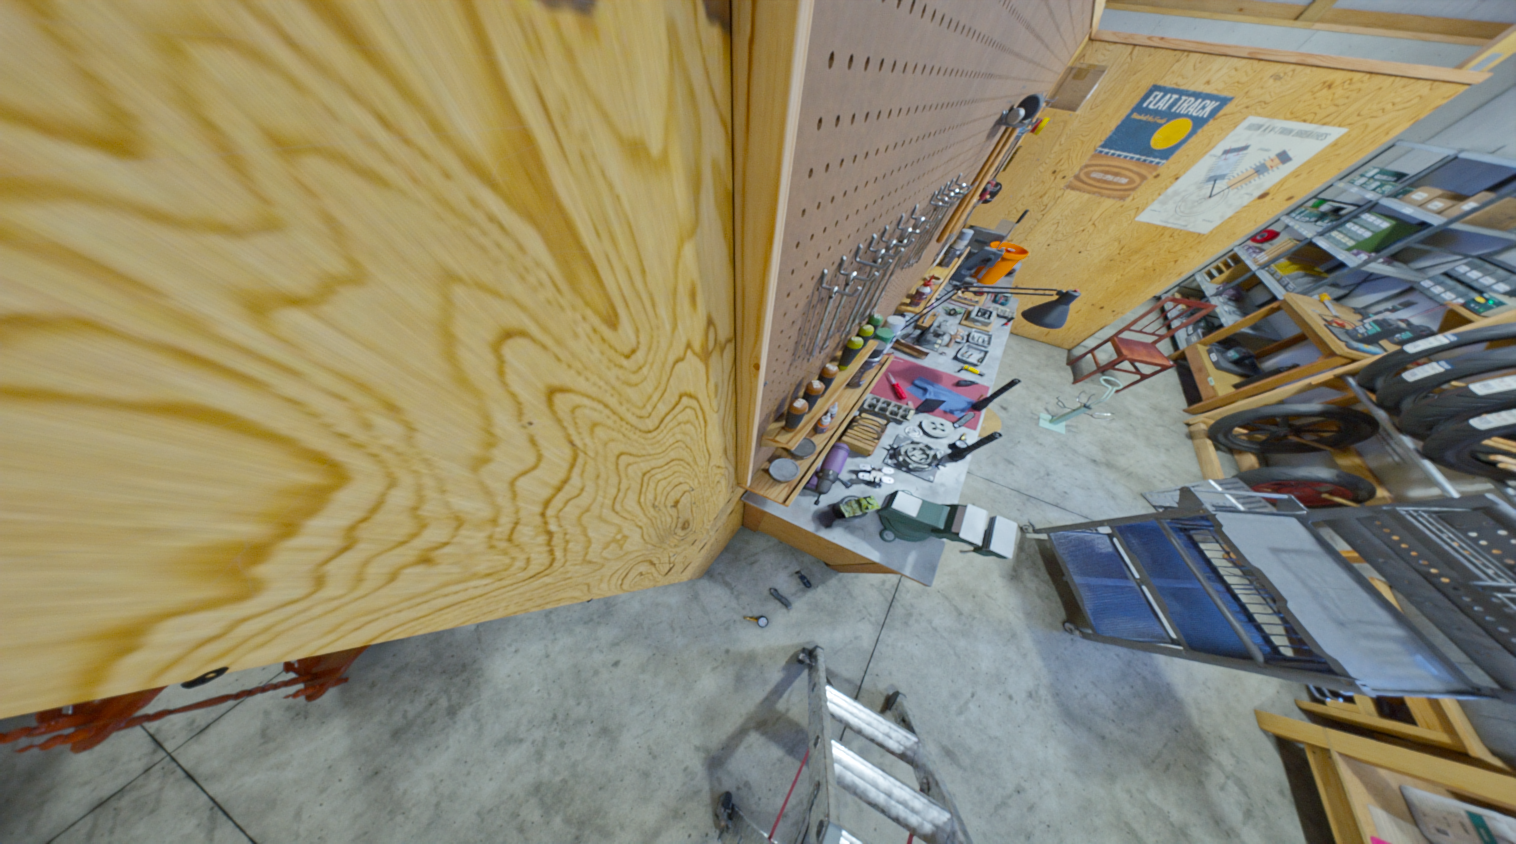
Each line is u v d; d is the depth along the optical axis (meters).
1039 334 3.235
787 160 0.159
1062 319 1.098
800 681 1.363
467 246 0.100
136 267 0.061
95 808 1.006
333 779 1.082
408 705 1.210
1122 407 2.744
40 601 0.074
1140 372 2.610
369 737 1.150
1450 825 1.070
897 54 0.197
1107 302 2.763
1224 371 2.814
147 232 0.060
